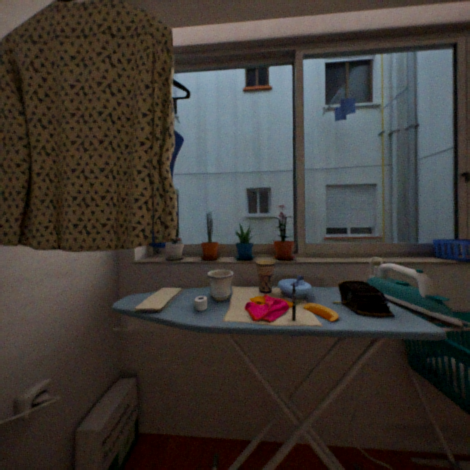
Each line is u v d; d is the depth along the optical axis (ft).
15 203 1.228
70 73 1.188
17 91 1.252
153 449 2.709
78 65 1.196
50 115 1.258
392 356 2.662
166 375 2.902
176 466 2.510
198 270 2.857
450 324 1.493
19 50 1.218
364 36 3.018
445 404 2.614
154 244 1.661
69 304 2.113
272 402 2.787
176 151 1.663
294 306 1.546
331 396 1.754
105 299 2.659
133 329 1.813
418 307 1.715
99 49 1.173
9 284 1.576
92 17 1.190
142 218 1.171
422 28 2.907
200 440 2.818
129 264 2.936
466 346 2.591
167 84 1.217
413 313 1.744
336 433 2.723
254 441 2.161
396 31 2.947
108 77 1.178
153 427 2.922
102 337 2.595
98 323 2.527
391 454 2.615
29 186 1.289
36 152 1.229
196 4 2.837
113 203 1.200
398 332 1.375
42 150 1.232
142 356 2.929
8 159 1.222
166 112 1.165
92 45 1.187
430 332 1.365
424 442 2.637
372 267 2.675
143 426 2.934
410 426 2.649
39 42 1.227
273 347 2.782
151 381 2.920
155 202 1.191
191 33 2.940
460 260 2.535
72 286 2.152
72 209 1.203
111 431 2.263
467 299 2.587
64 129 1.197
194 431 2.875
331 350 2.093
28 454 1.700
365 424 2.693
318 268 2.729
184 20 2.852
